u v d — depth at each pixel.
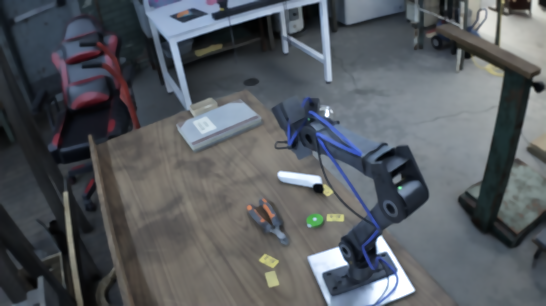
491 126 2.893
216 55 4.454
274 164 1.479
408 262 1.075
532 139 2.707
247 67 4.108
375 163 0.733
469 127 2.917
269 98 3.568
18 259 1.207
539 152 2.527
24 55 3.914
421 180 0.753
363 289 1.015
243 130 1.659
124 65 4.084
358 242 0.919
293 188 1.369
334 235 1.190
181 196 1.404
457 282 1.924
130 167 1.572
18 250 1.186
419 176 0.753
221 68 4.170
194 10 3.177
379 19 4.803
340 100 3.409
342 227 1.210
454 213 2.292
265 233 1.230
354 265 0.974
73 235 1.871
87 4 3.810
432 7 4.315
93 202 2.772
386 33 4.436
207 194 1.397
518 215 2.063
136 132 1.768
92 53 2.683
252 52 4.389
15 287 1.011
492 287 1.853
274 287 1.074
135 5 3.784
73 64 2.743
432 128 2.962
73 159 2.490
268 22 4.167
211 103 1.869
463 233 2.165
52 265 2.099
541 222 2.106
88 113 2.763
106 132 2.515
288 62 4.086
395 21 4.713
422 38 3.968
